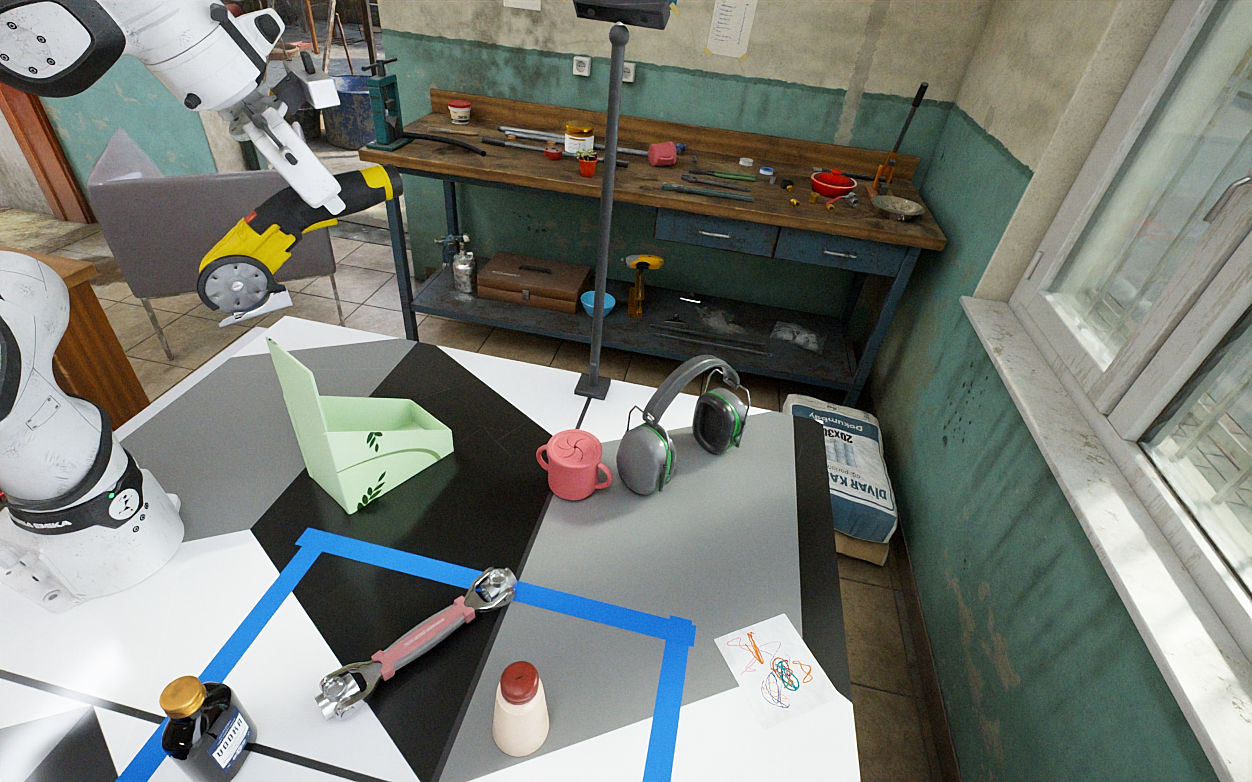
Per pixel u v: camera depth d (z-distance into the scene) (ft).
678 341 7.997
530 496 3.026
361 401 3.044
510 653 2.372
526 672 1.960
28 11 1.460
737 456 3.389
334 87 1.922
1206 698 2.683
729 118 7.762
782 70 7.327
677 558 2.801
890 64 7.071
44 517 2.171
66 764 1.954
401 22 7.868
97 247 10.143
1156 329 3.759
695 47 7.367
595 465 2.899
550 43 7.662
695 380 8.546
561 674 2.323
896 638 5.574
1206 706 2.653
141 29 1.604
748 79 7.457
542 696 2.000
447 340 8.822
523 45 7.739
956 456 5.444
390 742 2.085
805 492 3.210
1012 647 4.126
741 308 8.860
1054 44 5.087
